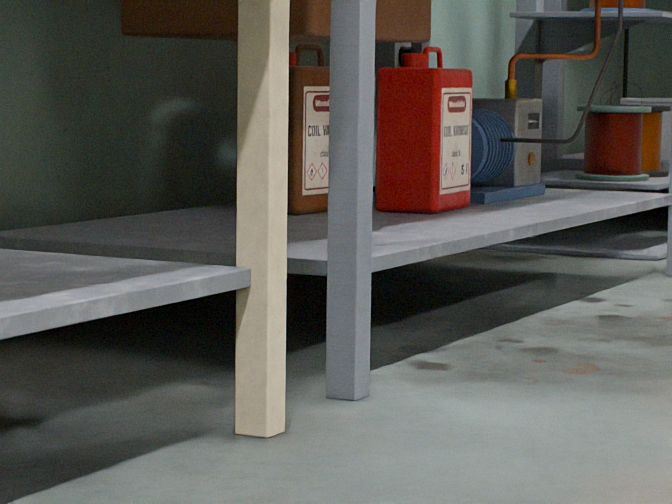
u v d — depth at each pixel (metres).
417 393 2.001
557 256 3.538
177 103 2.723
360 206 1.928
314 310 2.686
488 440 1.749
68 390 1.989
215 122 2.832
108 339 2.369
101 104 2.534
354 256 1.930
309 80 2.594
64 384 2.027
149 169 2.662
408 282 3.063
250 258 1.733
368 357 1.972
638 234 4.057
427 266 3.321
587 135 3.592
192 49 2.753
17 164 2.362
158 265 1.741
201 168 2.801
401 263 2.109
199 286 1.643
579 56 3.059
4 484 1.536
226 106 2.860
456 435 1.771
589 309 2.741
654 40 5.070
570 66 4.409
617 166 3.556
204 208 2.711
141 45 2.620
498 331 2.493
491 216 2.634
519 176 3.027
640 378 2.121
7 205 2.348
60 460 1.633
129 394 1.970
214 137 2.832
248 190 1.726
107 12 2.533
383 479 1.575
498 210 2.752
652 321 2.617
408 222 2.507
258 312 1.734
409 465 1.633
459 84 2.707
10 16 2.328
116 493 1.509
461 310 2.709
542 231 2.562
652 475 1.605
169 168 2.713
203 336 2.408
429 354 2.280
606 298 2.880
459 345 2.359
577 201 2.974
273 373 1.747
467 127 2.752
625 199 3.038
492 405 1.934
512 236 2.450
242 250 1.736
